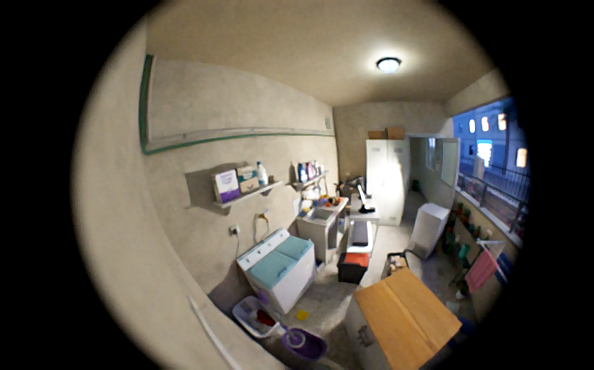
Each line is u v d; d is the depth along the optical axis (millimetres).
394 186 2400
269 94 1441
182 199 786
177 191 749
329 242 2447
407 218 2717
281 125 1683
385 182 2500
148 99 410
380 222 2765
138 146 411
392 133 2231
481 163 1709
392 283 760
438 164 2316
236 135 1173
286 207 1875
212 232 1007
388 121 2496
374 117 2660
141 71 269
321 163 2688
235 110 1113
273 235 1610
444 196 1744
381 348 303
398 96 1896
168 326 89
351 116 2974
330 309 1195
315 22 504
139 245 183
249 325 925
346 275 1521
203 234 930
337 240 2342
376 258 1885
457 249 910
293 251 1428
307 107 2170
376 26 447
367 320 531
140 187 367
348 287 1486
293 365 518
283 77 1424
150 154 526
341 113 3088
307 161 2255
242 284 1228
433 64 623
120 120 160
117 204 130
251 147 1340
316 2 317
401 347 253
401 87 1471
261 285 989
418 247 1628
